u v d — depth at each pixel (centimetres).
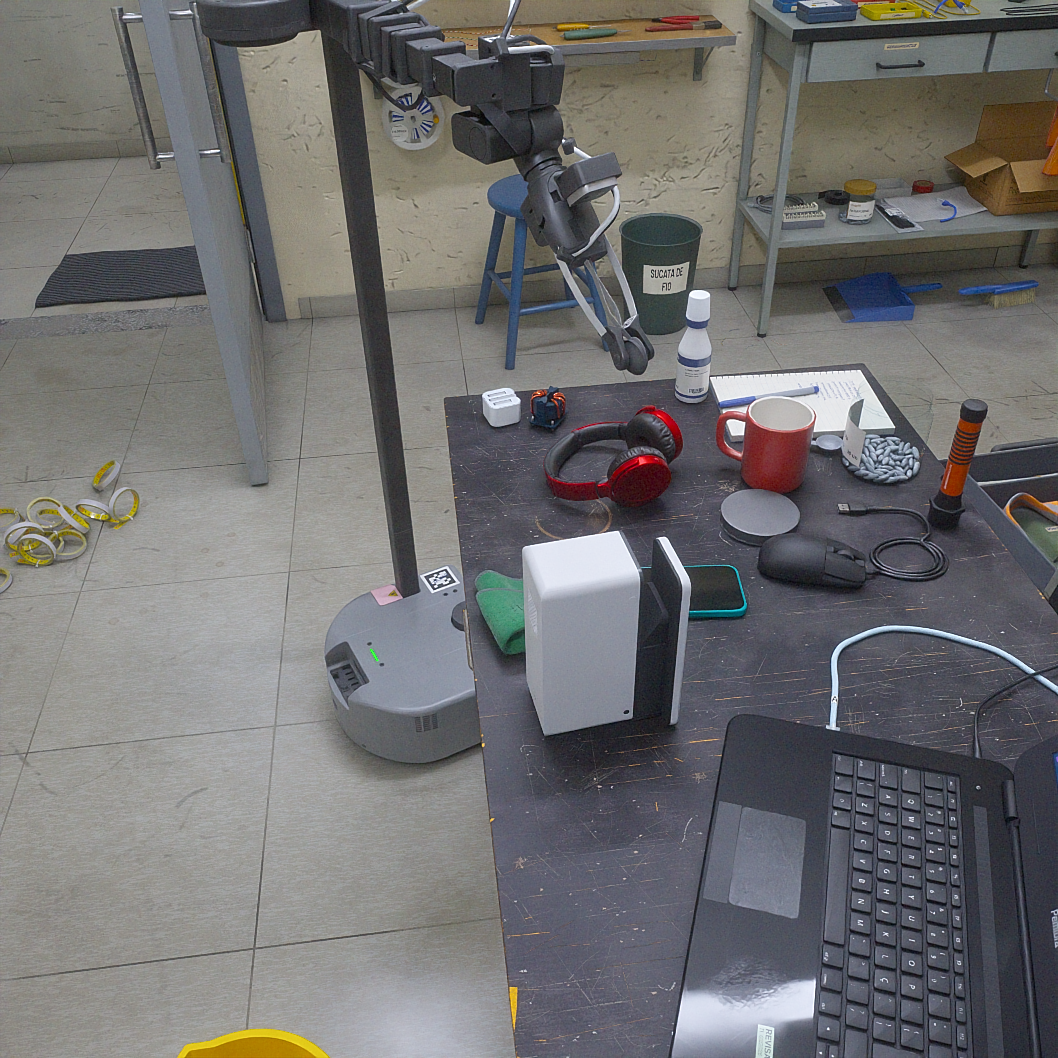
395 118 284.2
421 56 102.1
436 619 193.5
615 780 90.8
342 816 178.5
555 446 128.3
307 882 168.5
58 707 199.7
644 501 121.3
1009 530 155.8
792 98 268.6
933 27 259.8
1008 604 107.5
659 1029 73.6
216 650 211.0
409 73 107.8
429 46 101.7
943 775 88.3
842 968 75.0
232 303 233.7
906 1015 72.0
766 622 106.1
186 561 233.6
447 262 322.2
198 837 175.7
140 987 155.1
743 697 98.1
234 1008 152.3
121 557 235.2
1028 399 280.4
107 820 178.9
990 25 261.3
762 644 103.7
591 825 87.2
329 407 284.6
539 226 109.0
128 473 261.5
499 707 97.8
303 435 273.8
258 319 306.6
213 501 251.4
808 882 80.2
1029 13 263.4
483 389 290.5
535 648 90.7
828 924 77.5
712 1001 73.0
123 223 392.5
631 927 79.8
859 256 338.5
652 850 85.2
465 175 306.3
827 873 81.2
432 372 298.7
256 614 219.3
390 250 317.5
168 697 201.1
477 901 165.2
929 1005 72.5
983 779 87.5
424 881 168.2
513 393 137.2
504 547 116.6
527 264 325.9
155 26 190.9
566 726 93.9
